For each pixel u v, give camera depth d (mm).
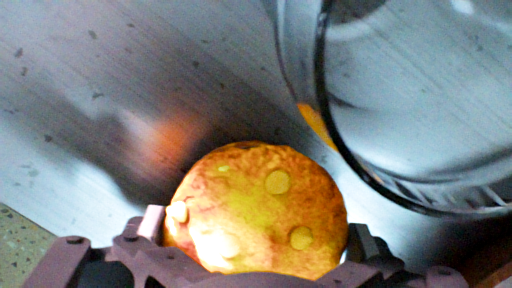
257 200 280
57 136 299
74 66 290
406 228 344
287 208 283
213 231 279
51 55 287
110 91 296
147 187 314
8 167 300
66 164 304
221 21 294
